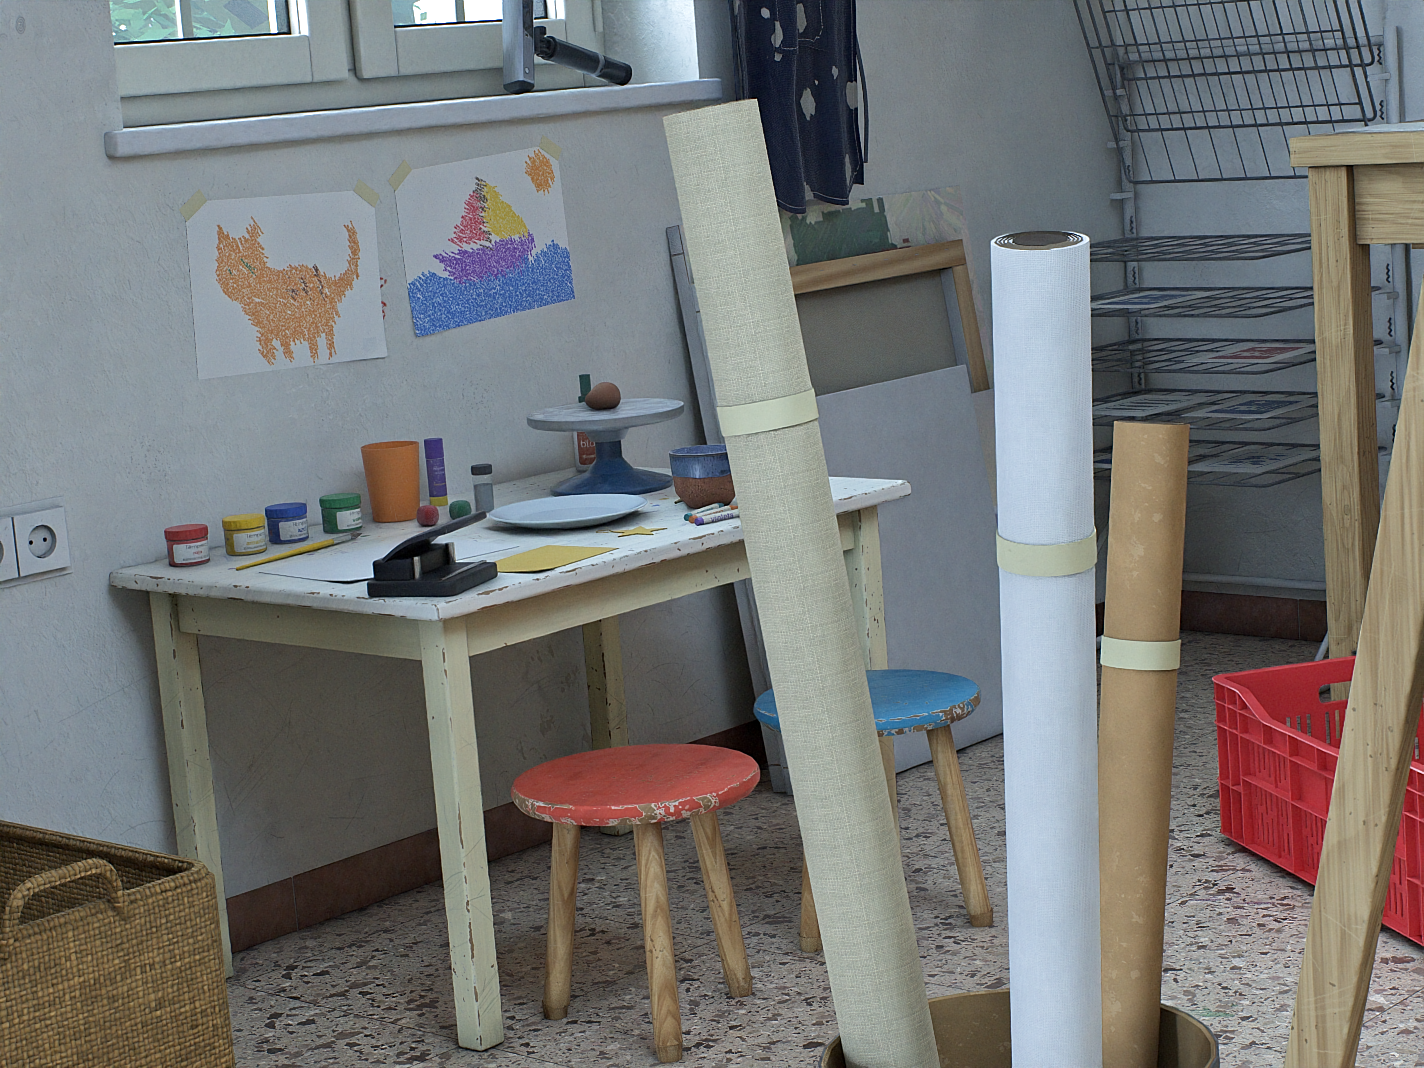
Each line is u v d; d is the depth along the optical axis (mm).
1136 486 1827
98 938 2763
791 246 4180
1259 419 4390
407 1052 3115
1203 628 4917
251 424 3500
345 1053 3128
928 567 4227
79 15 3283
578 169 3896
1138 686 1835
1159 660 1834
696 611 4121
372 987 3348
